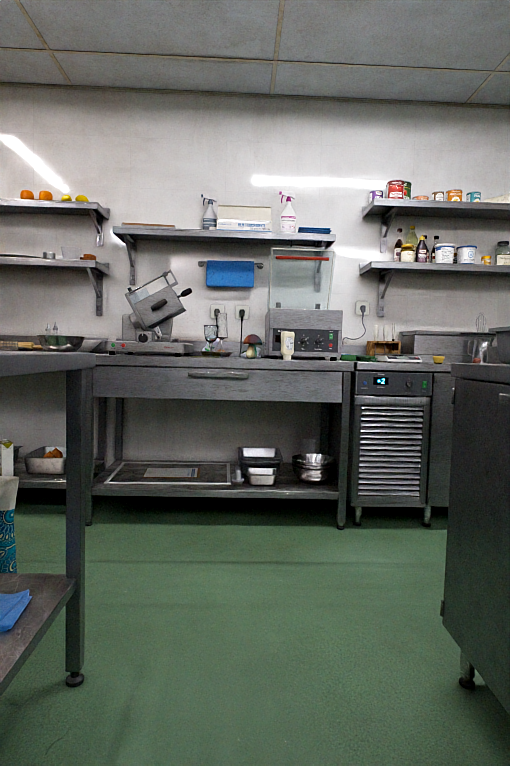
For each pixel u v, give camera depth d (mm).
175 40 2572
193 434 3214
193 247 3139
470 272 3122
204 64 2780
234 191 3126
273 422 3227
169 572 2026
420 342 2932
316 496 2561
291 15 2358
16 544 2269
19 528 2470
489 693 1345
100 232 3090
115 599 1795
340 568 2108
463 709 1281
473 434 1245
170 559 2152
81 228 3109
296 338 2607
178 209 3121
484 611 1168
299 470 2663
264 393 2516
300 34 2496
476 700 1316
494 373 1130
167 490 2534
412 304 3208
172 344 2529
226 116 3095
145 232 2849
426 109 3133
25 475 2723
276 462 2880
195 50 2653
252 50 2639
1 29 2521
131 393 2494
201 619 1677
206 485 2620
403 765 1101
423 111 3133
